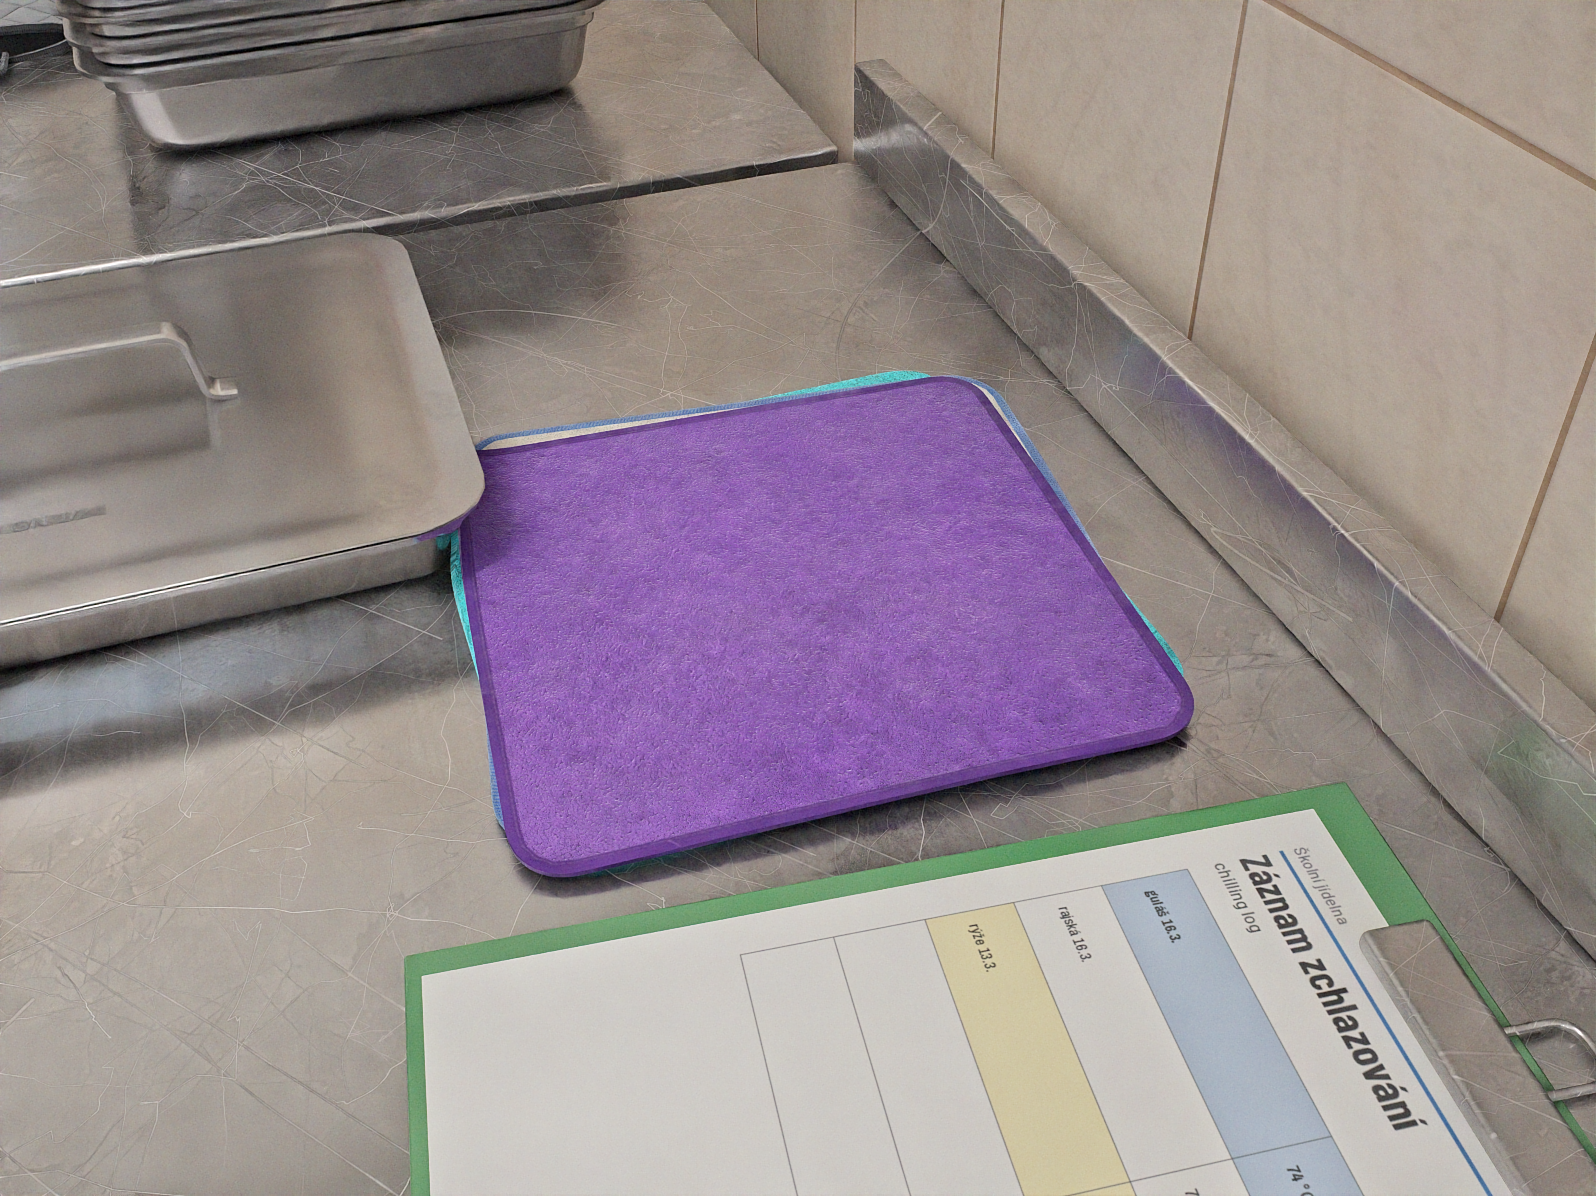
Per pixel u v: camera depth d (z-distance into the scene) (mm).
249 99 932
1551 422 509
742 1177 420
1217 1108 435
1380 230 568
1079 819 524
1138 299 678
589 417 720
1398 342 572
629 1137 430
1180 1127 430
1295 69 593
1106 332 680
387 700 573
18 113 1008
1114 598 600
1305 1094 438
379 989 474
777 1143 428
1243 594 615
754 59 1066
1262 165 628
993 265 778
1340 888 495
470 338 777
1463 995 453
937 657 575
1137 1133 429
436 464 618
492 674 571
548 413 723
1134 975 470
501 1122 434
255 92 930
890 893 496
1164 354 642
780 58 1183
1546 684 485
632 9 1146
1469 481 553
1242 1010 460
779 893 497
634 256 843
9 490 610
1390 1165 421
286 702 573
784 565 618
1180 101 674
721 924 487
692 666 573
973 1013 460
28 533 588
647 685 565
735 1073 445
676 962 476
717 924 487
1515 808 493
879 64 895
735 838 519
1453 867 506
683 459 677
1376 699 551
